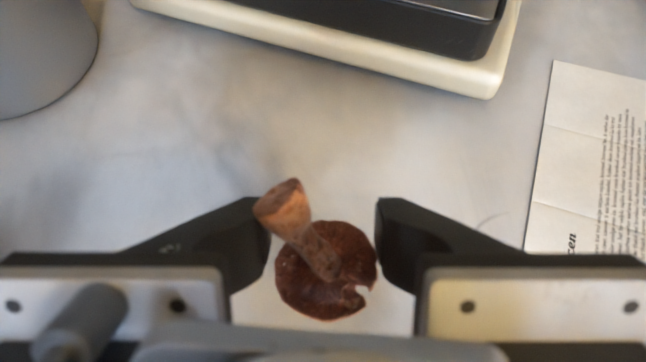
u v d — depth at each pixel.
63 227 0.253
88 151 0.278
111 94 0.300
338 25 0.267
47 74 0.278
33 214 0.258
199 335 0.057
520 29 0.318
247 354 0.055
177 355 0.055
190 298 0.073
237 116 0.288
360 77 0.301
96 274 0.073
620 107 0.281
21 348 0.074
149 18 0.335
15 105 0.280
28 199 0.263
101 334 0.065
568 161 0.263
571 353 0.074
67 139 0.283
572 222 0.244
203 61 0.312
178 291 0.073
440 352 0.058
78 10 0.293
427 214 0.130
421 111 0.285
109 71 0.310
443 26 0.239
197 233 0.114
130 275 0.073
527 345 0.076
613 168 0.260
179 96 0.297
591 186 0.255
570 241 0.239
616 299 0.074
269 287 0.233
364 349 0.057
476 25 0.231
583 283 0.072
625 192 0.252
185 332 0.057
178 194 0.262
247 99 0.294
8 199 0.263
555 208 0.249
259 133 0.281
